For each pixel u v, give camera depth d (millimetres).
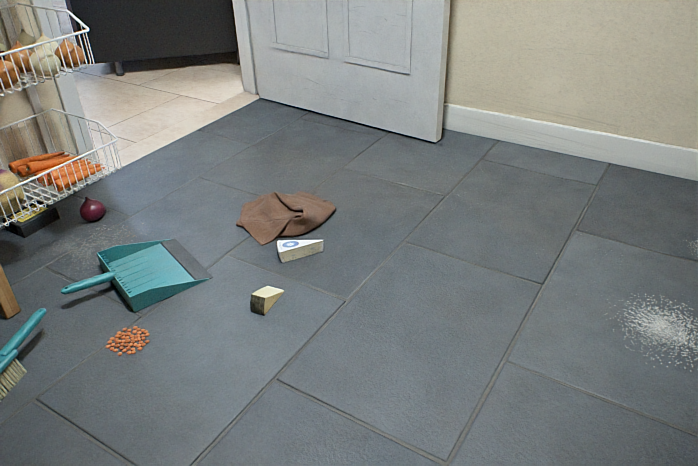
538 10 1932
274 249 1652
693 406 1158
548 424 1130
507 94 2127
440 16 1947
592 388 1203
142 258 1622
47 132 1817
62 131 1874
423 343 1323
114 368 1283
